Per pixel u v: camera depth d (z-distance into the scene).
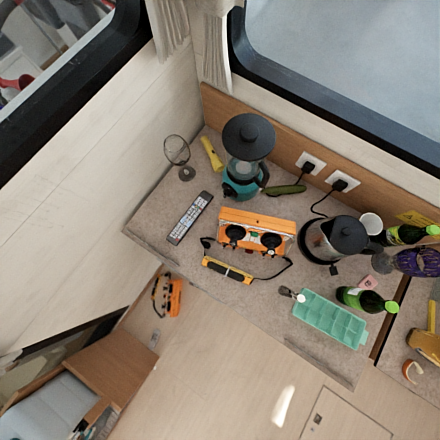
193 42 0.573
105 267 0.843
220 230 0.719
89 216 0.600
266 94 0.583
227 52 0.505
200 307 1.523
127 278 1.112
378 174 0.600
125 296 1.241
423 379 0.645
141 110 0.550
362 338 0.644
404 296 0.706
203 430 1.338
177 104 0.667
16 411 0.725
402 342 0.671
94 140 0.477
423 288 0.713
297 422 1.354
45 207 0.463
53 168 0.430
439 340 0.583
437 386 0.641
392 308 0.482
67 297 0.728
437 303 0.701
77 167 0.478
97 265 0.782
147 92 0.534
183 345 1.459
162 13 0.408
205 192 0.780
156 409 1.364
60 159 0.433
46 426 0.733
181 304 1.527
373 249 0.589
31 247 0.489
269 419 1.356
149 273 1.403
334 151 0.620
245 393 1.391
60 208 0.499
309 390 1.399
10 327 0.572
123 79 0.456
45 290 0.611
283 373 1.422
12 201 0.396
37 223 0.468
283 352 1.454
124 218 0.765
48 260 0.557
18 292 0.529
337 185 0.664
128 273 1.086
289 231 0.628
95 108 0.437
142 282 1.378
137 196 0.760
